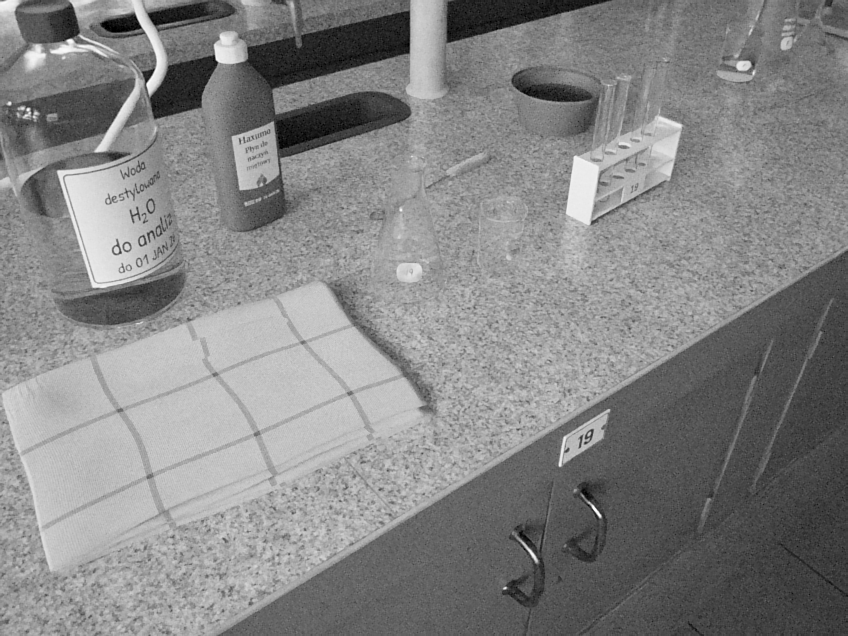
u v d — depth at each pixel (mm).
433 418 701
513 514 793
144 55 1388
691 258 904
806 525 1689
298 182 1032
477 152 1104
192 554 589
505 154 1101
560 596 1000
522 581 897
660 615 1357
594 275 875
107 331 790
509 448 675
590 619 1126
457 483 644
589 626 1140
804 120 1199
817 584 1578
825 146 1131
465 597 824
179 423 685
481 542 781
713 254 911
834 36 1495
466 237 933
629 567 1114
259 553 590
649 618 1322
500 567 840
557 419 702
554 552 912
